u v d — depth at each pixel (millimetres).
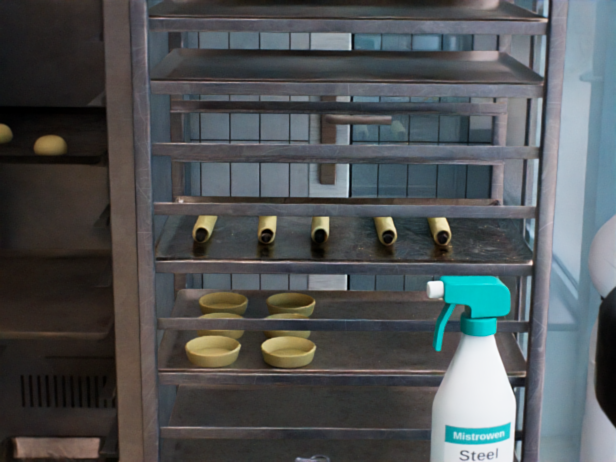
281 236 1907
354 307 2113
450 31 1632
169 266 1721
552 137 1648
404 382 1770
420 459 1916
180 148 1675
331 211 1700
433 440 1178
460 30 1632
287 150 1676
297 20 1628
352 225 1981
